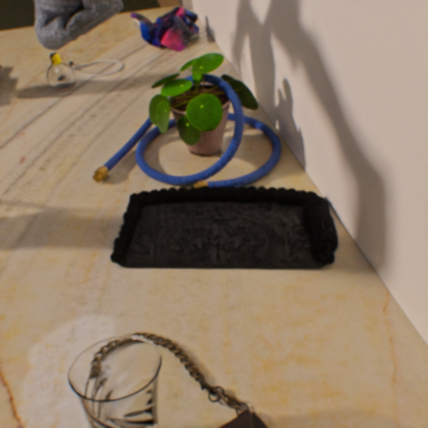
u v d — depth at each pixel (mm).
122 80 1134
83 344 525
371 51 477
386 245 533
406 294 510
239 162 800
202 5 1392
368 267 583
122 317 552
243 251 606
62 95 1091
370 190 544
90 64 1235
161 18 1320
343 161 604
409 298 505
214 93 771
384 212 521
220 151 833
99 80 1146
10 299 589
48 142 913
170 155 836
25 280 614
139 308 560
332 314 530
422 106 410
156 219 668
